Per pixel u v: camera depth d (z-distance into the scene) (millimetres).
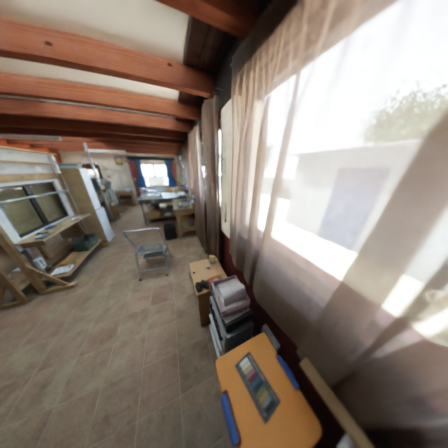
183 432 800
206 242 2692
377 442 398
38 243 1573
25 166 1684
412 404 294
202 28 796
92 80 1306
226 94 1081
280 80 532
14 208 1607
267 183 705
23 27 714
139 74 1004
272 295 779
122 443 752
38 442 728
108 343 1242
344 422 388
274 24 519
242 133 852
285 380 549
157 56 1038
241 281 1415
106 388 968
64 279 1973
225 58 1005
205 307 1320
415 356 292
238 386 534
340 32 338
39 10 678
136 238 3246
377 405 364
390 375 337
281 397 504
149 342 1262
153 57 998
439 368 257
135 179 5934
